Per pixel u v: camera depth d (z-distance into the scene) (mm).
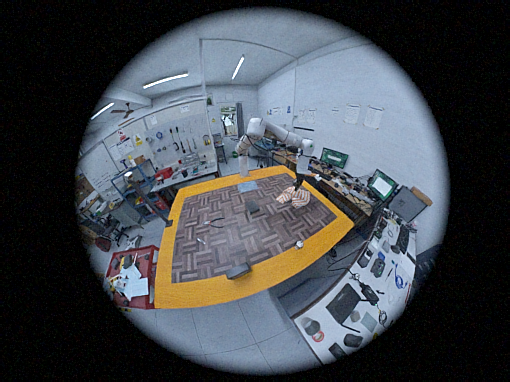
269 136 3158
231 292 274
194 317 425
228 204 685
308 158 527
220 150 3656
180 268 314
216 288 279
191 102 963
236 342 290
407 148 385
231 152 3922
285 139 464
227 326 423
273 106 2348
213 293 259
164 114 857
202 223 547
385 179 677
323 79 881
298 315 231
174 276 275
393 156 570
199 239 441
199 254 392
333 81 780
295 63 1041
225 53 759
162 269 281
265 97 2478
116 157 648
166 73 712
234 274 284
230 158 3948
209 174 1304
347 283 290
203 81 827
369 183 929
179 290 232
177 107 903
